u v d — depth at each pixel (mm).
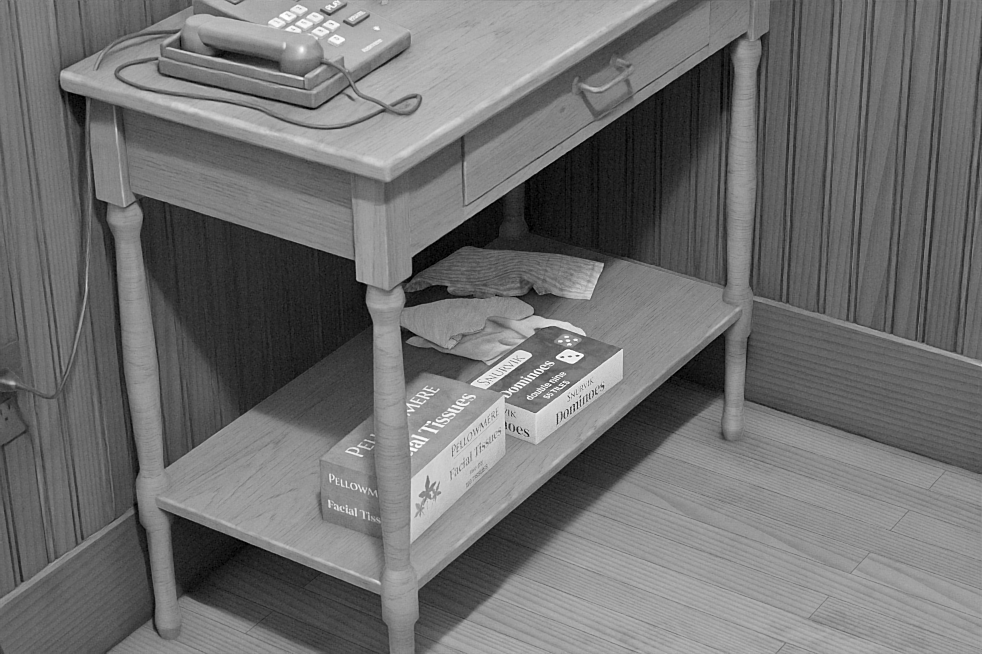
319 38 2538
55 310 2687
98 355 2771
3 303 2612
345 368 3083
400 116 2448
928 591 3005
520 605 2997
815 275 3257
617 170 3375
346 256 2490
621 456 3292
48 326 2688
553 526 3148
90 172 2587
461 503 2806
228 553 3086
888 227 3157
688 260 3373
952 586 3013
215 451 2916
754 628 2946
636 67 2781
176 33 2643
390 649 2713
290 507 2806
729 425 3305
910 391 3240
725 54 3188
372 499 2723
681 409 3396
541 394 2930
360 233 2447
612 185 3391
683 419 3373
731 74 3195
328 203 2472
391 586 2653
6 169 2559
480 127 2531
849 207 3178
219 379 2982
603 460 3284
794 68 3136
